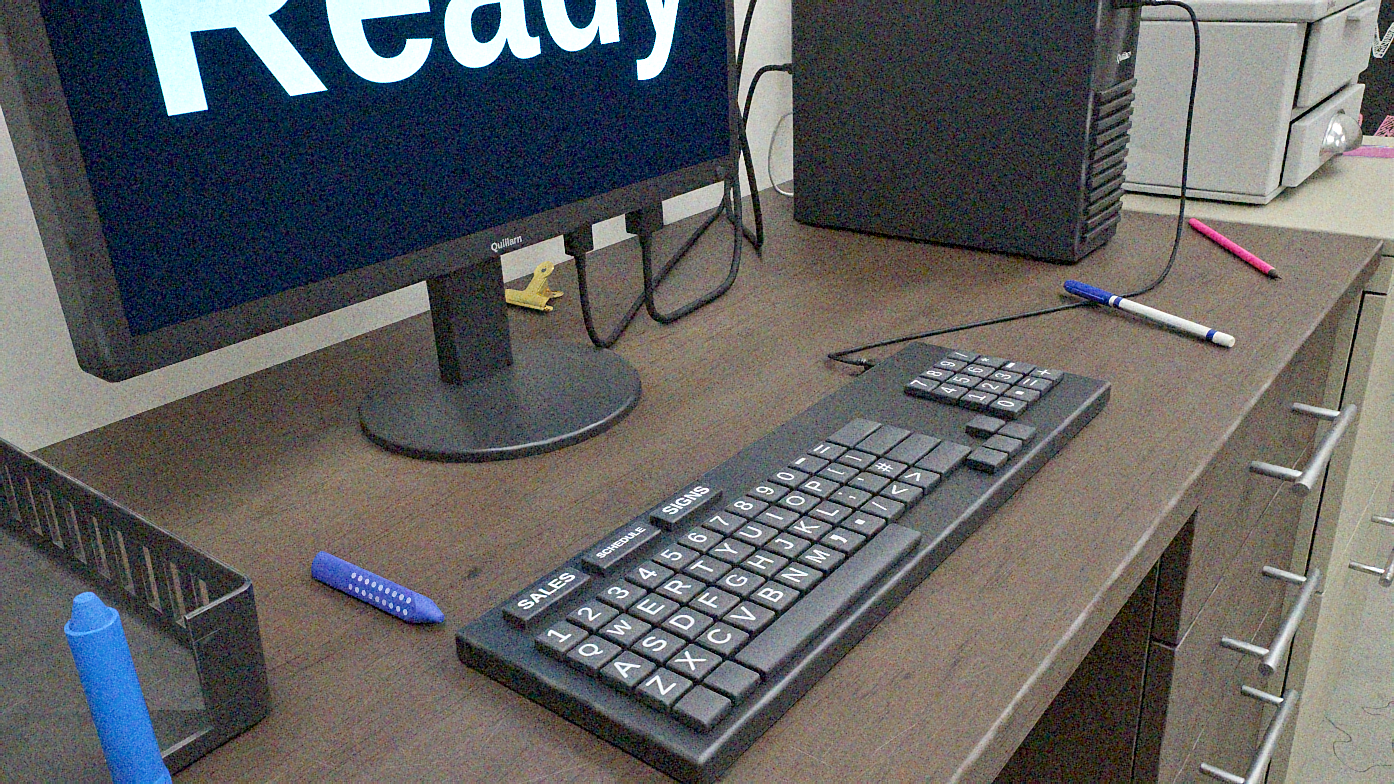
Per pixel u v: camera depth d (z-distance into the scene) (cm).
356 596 53.9
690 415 72.1
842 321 86.9
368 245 62.0
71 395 73.1
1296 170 112.0
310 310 60.1
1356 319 104.4
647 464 66.0
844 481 58.5
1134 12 94.2
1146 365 76.3
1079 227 95.4
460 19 63.6
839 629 47.6
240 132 54.8
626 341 85.0
